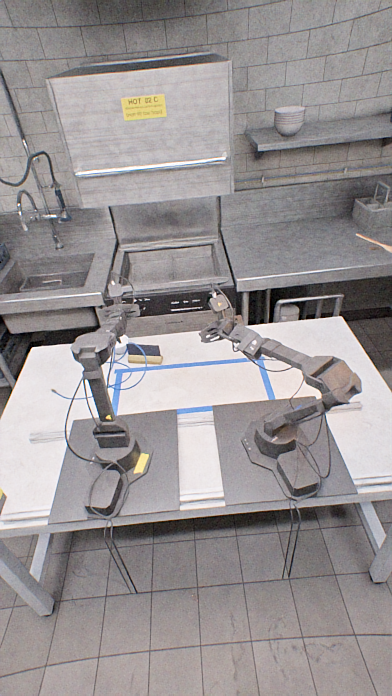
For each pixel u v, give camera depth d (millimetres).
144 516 1132
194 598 1632
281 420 1083
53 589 1708
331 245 2145
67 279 2406
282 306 2660
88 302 1941
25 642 1577
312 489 1073
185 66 1358
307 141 1849
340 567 1677
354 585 1621
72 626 1596
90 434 1320
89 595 1676
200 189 1623
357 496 1128
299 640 1497
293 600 1596
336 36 1920
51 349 1777
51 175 2044
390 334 2861
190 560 1749
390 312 2998
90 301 1938
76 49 1892
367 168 2307
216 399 1444
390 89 2067
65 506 1123
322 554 1722
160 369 1604
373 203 2288
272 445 1140
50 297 1916
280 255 2108
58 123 1447
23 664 1530
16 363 2486
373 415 1329
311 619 1543
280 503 1130
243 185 2329
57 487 1174
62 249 2412
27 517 1116
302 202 2393
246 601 1607
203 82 1389
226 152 1538
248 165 2259
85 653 1527
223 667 1456
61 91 1386
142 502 1110
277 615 1562
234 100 2051
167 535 1844
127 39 1876
